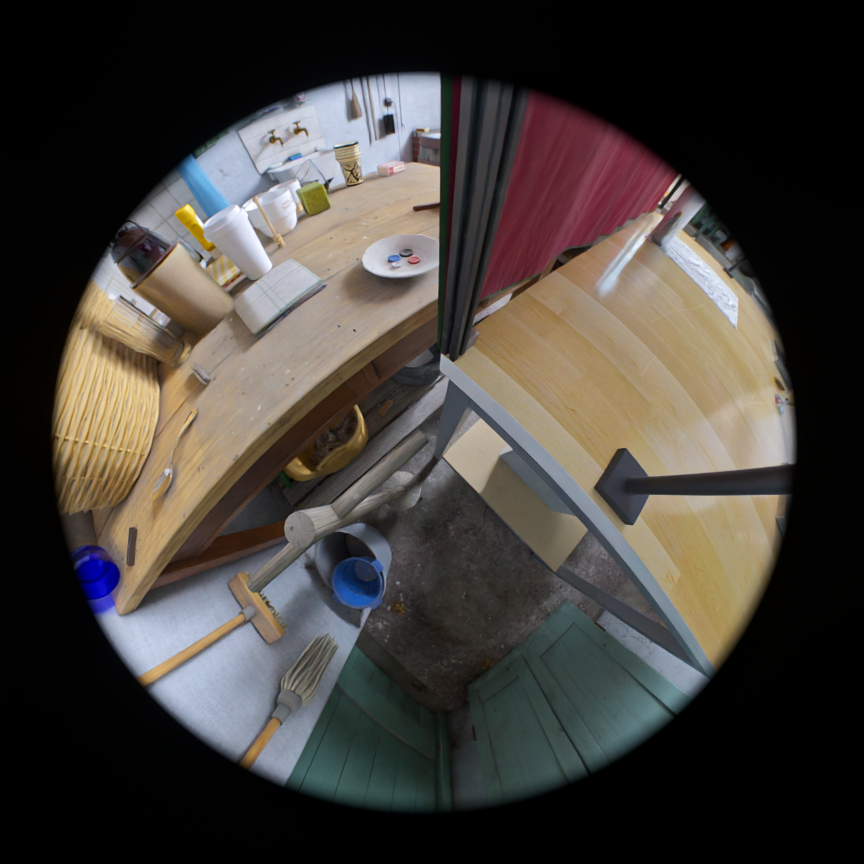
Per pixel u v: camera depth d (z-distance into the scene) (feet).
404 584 2.946
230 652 0.914
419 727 1.853
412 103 2.169
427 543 3.094
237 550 1.423
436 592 2.905
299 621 1.654
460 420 1.092
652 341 0.653
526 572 2.929
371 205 1.094
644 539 0.475
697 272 0.873
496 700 1.897
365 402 2.964
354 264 0.890
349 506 0.712
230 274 0.931
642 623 0.961
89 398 0.348
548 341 0.641
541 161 0.251
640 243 0.897
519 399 0.590
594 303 0.696
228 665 0.827
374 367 1.162
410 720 1.899
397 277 0.768
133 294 1.715
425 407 2.921
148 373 0.709
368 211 1.065
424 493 3.282
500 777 0.885
